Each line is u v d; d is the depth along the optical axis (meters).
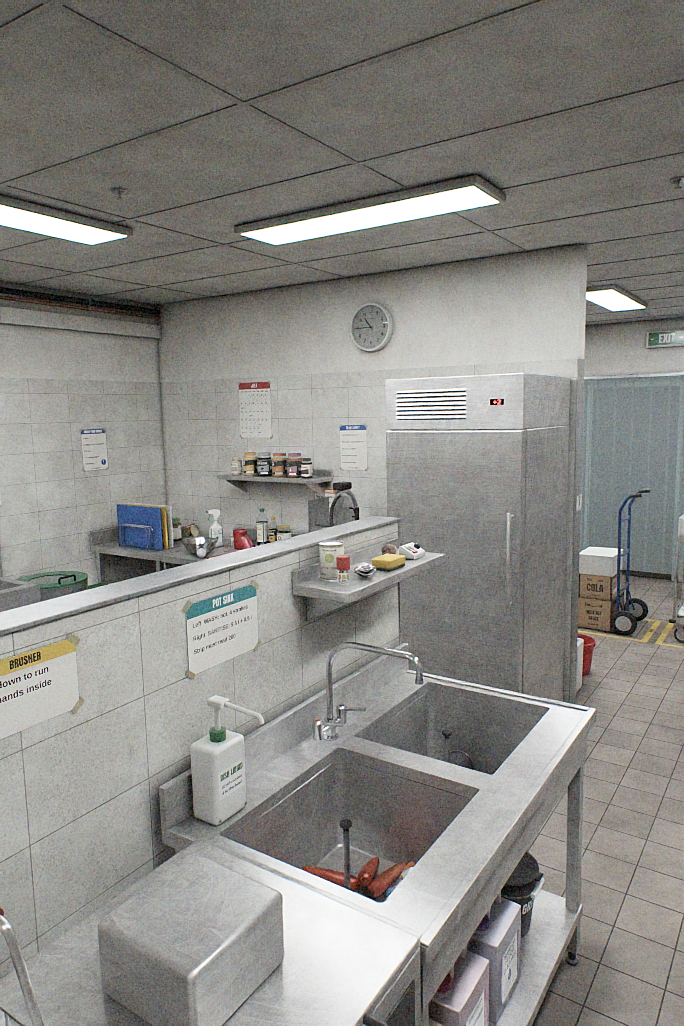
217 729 1.690
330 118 2.107
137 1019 1.115
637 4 1.550
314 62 1.770
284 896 1.386
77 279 4.500
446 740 2.221
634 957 2.387
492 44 1.702
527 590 3.475
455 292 4.193
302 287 4.791
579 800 2.270
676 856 2.912
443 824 1.885
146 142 2.266
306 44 1.684
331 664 2.075
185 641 1.722
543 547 3.648
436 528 3.594
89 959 1.239
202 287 4.859
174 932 1.118
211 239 3.531
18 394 4.667
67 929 1.488
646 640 5.575
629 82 1.919
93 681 1.504
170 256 3.874
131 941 1.105
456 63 1.790
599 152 2.437
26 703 1.373
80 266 4.112
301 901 1.371
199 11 1.539
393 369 4.485
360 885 1.904
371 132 2.218
